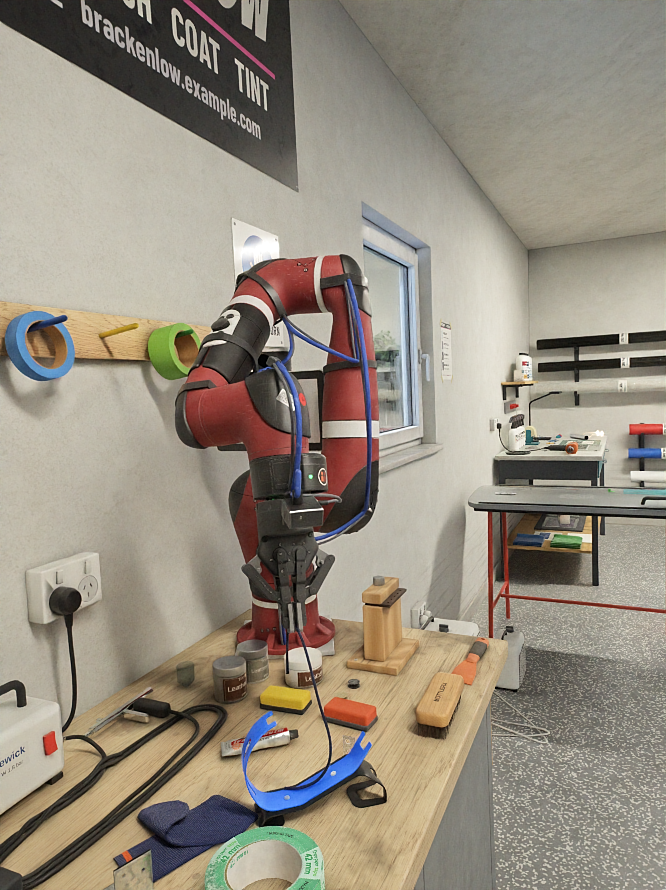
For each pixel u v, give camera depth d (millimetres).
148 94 1259
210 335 1020
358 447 1125
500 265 4841
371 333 1161
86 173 1115
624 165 3878
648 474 5779
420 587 2918
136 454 1222
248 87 1592
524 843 1974
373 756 909
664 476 5720
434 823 792
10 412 974
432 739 946
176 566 1330
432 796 817
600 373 6043
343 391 1126
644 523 6005
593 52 2523
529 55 2516
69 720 1015
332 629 1339
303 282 1147
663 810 2100
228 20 1515
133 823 794
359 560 2248
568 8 2219
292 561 838
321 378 1231
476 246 4055
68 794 852
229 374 982
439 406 3234
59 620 1057
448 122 3106
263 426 835
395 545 2602
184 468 1355
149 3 1265
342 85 2128
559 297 6127
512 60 2547
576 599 4093
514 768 2348
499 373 4796
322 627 1322
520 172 3899
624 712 2706
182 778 880
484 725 1251
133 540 1214
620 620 3715
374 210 2413
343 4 2127
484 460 4270
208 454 1433
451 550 3444
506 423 5074
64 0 1076
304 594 833
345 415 1125
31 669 1008
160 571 1284
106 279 1155
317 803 813
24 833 788
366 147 2325
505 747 2482
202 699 1101
